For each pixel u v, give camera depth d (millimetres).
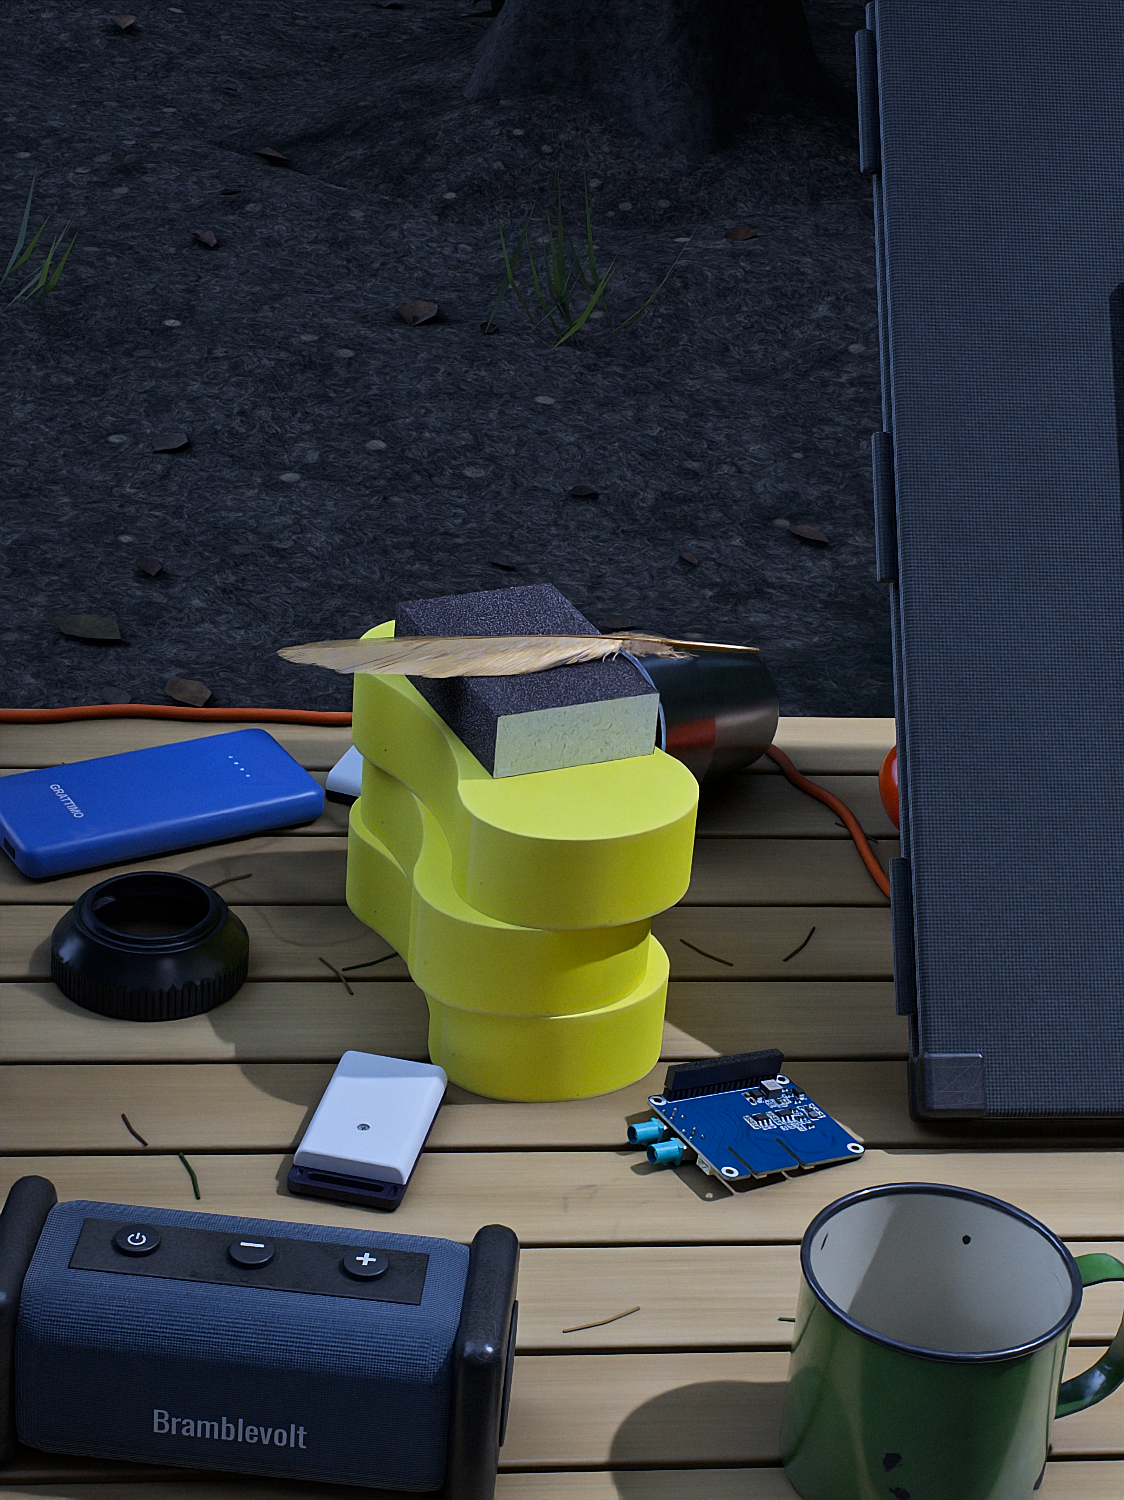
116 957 1202
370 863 1265
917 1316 1034
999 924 1175
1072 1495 1003
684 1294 1080
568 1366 1042
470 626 1208
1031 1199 1145
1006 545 1207
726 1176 1126
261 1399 953
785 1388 1005
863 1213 1008
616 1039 1174
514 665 1175
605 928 1148
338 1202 1113
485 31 4033
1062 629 1203
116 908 1264
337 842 1338
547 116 3459
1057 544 1210
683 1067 1164
